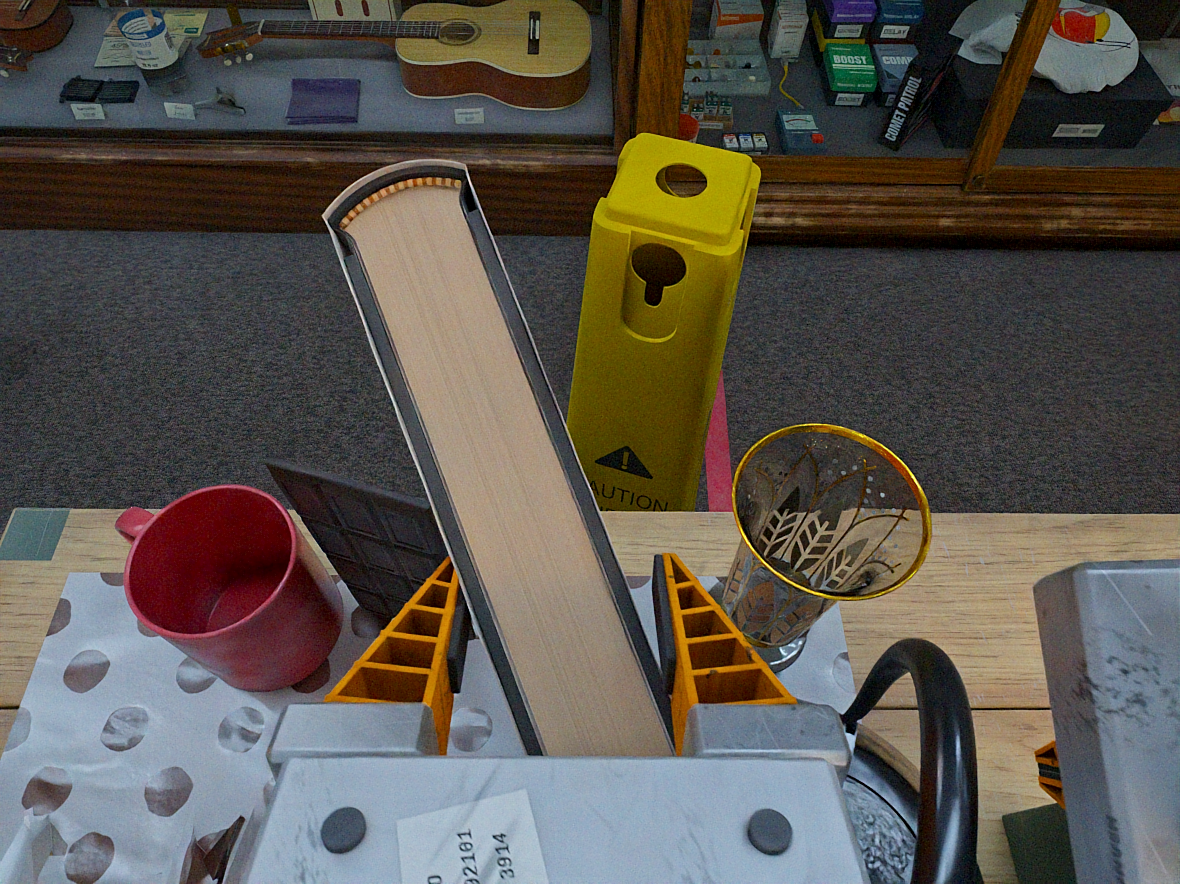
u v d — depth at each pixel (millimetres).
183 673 436
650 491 788
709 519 494
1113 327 1698
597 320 612
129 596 358
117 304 1678
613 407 696
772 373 1612
